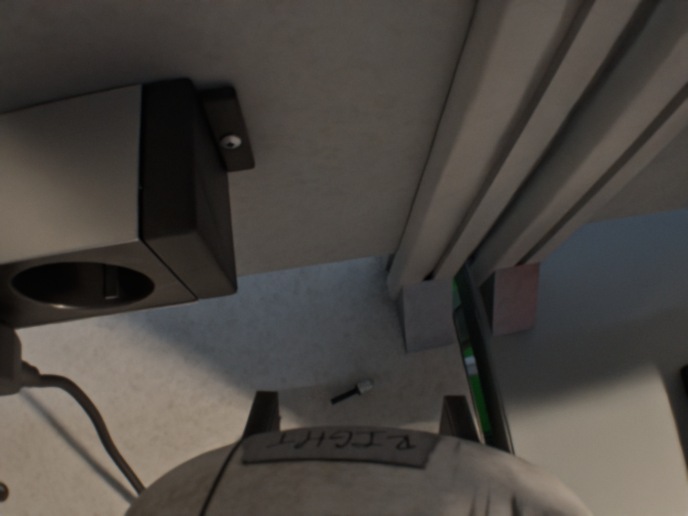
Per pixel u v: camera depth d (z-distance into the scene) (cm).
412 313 31.1
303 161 17.5
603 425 30.8
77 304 14.2
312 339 32.5
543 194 22.2
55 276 14.0
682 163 23.1
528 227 24.6
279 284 33.9
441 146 17.0
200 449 29.6
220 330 32.6
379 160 18.4
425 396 31.3
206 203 12.3
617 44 15.2
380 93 14.6
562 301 34.0
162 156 11.3
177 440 29.8
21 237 10.4
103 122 11.6
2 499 27.0
